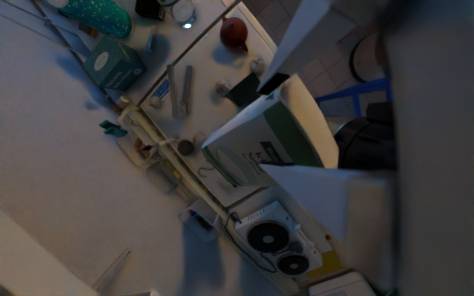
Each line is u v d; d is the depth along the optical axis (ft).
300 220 1.839
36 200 0.703
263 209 1.749
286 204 1.788
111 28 1.209
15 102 0.845
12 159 0.702
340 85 3.662
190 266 1.282
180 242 1.372
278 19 3.379
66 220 0.768
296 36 0.193
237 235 1.817
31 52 1.115
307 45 0.192
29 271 0.191
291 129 0.302
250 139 0.376
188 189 1.690
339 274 2.050
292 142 0.319
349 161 0.514
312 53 0.209
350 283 1.836
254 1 3.312
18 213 0.621
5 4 1.122
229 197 1.860
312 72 3.666
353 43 3.312
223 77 1.452
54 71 1.221
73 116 1.167
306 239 1.805
